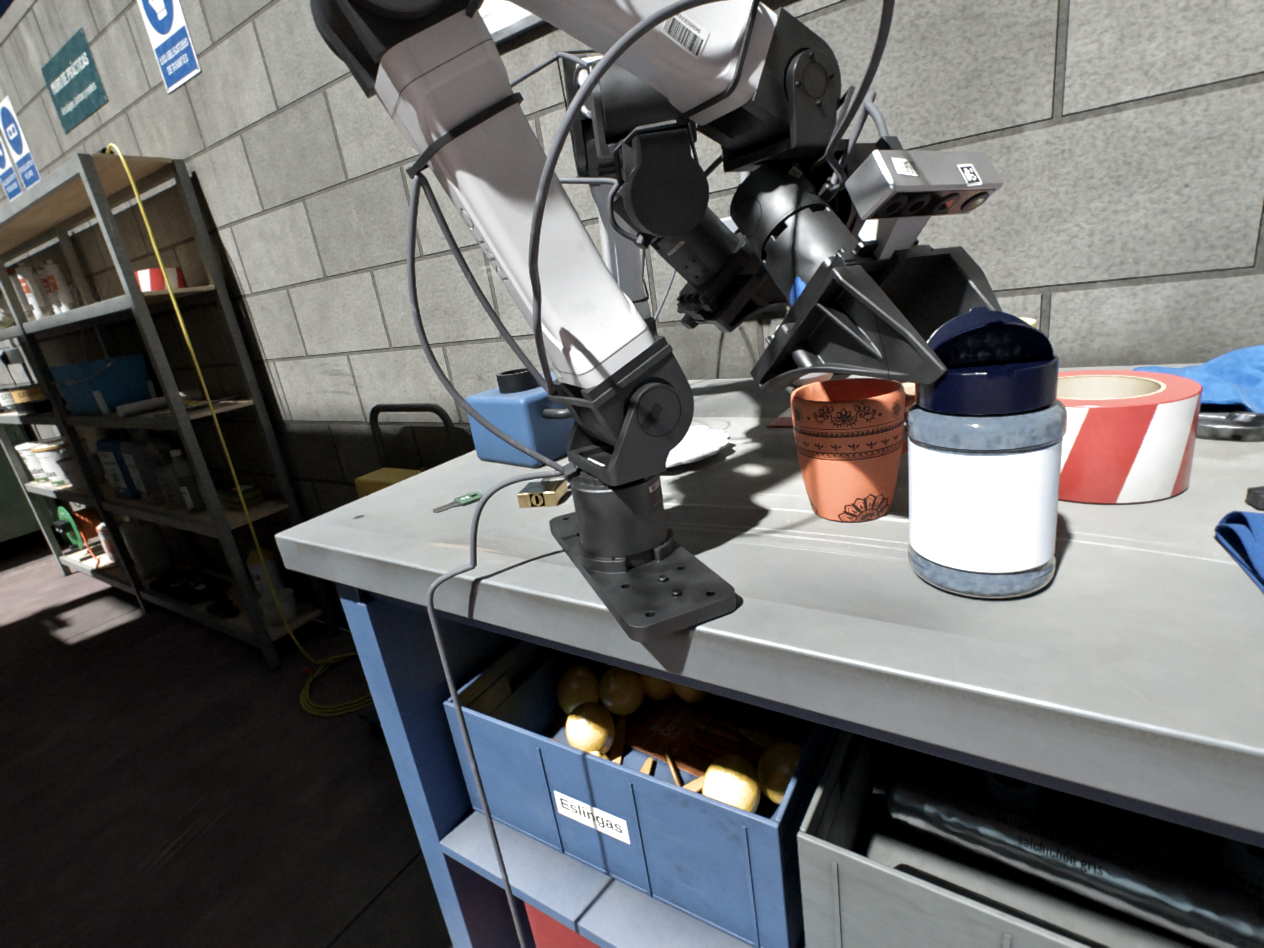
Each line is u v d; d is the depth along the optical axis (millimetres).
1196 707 249
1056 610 322
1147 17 675
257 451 2168
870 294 328
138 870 1356
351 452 1839
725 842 530
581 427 437
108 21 1777
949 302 377
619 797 588
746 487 557
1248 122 661
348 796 1474
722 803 520
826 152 385
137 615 2645
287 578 2384
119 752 1763
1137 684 265
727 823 520
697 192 438
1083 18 702
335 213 1518
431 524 584
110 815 1529
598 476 397
